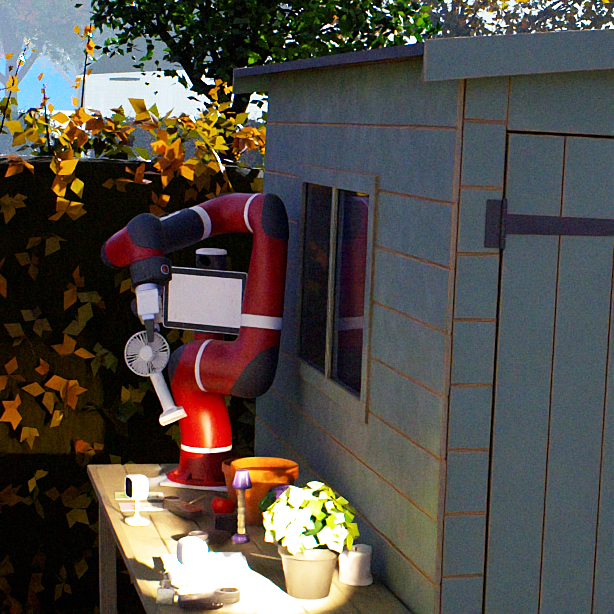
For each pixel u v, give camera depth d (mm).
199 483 4117
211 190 5465
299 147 4168
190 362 4027
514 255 3020
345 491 3703
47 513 5371
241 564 3386
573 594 3172
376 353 3445
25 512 5347
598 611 3198
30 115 5688
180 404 4128
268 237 3994
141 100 5404
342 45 21532
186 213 3980
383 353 3393
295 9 22575
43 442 5323
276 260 4005
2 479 5303
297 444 4177
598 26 36449
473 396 3033
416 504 3184
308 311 4710
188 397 4106
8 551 5354
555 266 3053
